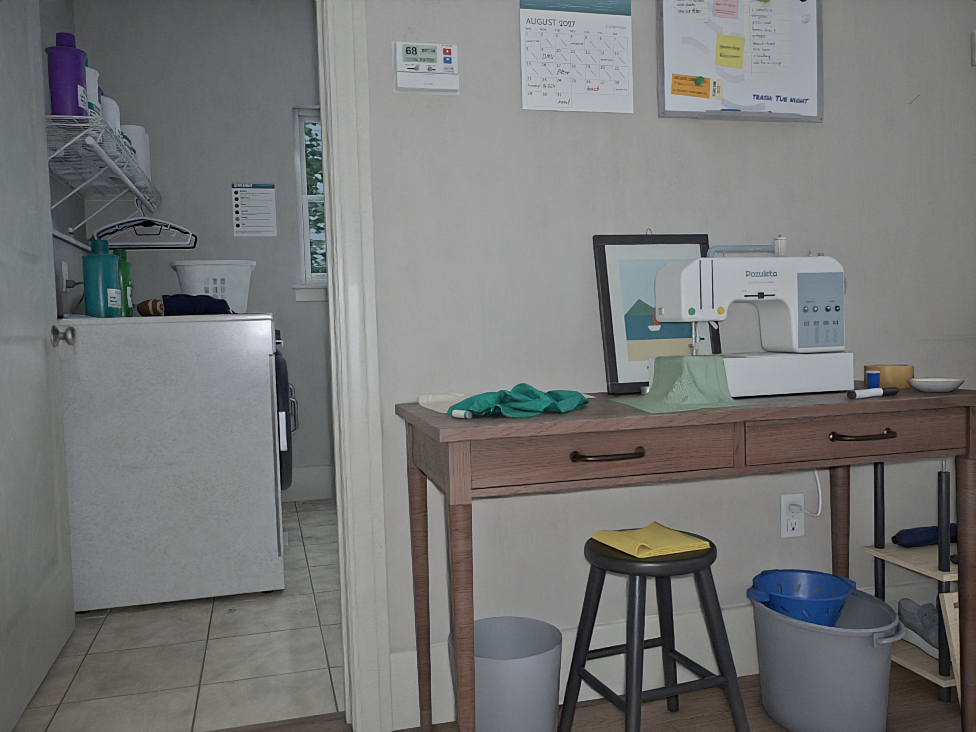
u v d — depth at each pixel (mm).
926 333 2278
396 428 1915
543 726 1688
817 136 2164
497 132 1946
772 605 1946
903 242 2246
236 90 4352
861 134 2198
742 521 2157
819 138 2166
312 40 4439
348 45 1836
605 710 1995
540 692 1674
